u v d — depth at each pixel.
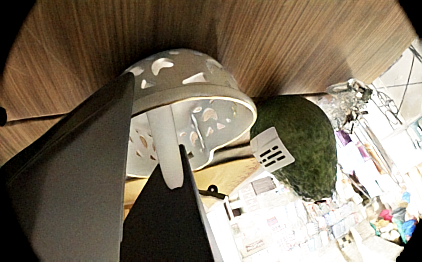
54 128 0.062
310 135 0.133
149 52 0.097
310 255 5.114
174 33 0.093
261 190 5.277
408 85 1.754
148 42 0.092
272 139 0.141
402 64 1.774
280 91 0.172
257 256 4.620
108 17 0.076
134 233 0.093
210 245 0.083
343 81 0.195
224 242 4.954
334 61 0.158
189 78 0.082
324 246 5.281
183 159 0.113
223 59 0.118
